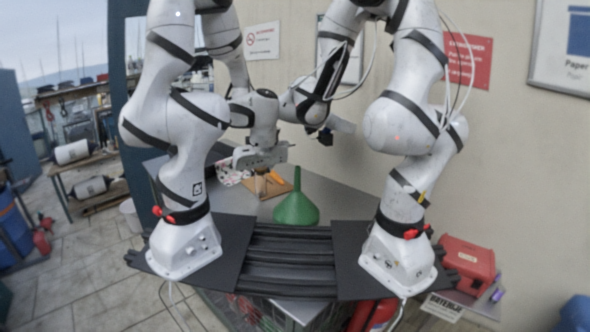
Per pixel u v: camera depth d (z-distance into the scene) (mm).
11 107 1960
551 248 439
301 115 661
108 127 3104
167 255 442
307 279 528
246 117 670
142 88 371
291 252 569
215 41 534
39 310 827
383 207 482
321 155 1107
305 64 1018
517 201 526
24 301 835
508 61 455
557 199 418
